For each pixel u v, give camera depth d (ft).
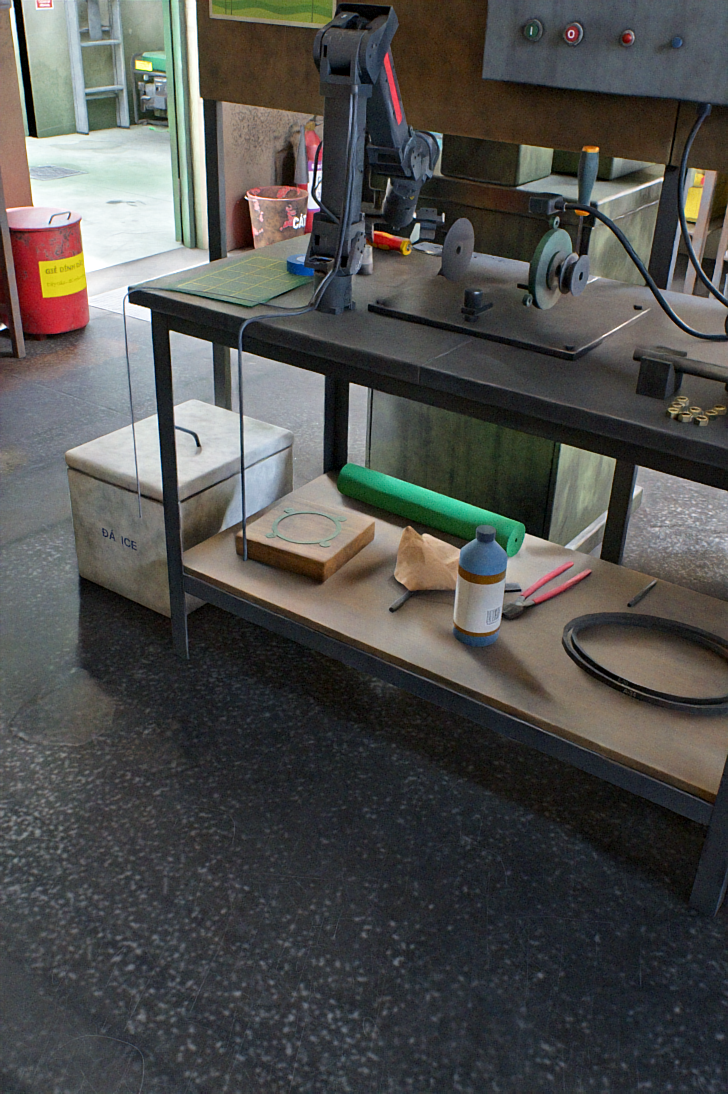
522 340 5.198
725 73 5.244
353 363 5.195
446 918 5.312
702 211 14.114
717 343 5.367
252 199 15.411
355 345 5.180
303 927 5.237
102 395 11.027
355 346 5.168
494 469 7.867
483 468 7.920
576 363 5.055
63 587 7.834
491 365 4.998
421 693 5.957
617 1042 4.751
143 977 4.964
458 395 4.916
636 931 5.282
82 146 23.016
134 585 7.607
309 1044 4.693
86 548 7.771
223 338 5.771
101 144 23.297
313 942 5.162
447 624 6.273
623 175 7.304
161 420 6.323
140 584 7.561
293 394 11.218
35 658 7.072
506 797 6.069
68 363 11.790
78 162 21.501
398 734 6.515
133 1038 4.694
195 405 8.272
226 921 5.255
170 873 5.508
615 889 5.510
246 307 5.642
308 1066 4.604
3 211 11.124
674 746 5.388
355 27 5.340
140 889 5.412
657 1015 4.877
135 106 25.216
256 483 7.732
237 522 7.271
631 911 5.389
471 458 7.948
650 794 5.303
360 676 7.009
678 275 15.651
